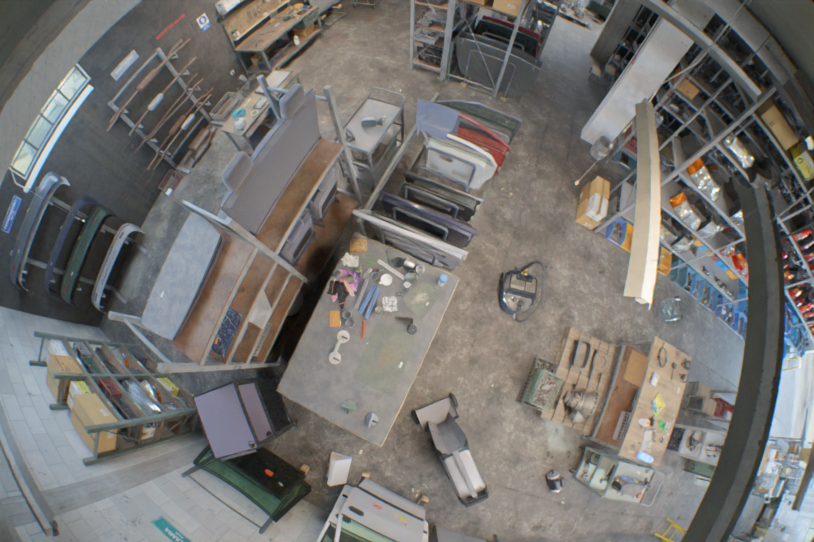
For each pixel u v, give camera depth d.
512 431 3.187
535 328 3.467
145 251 3.663
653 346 2.608
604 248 3.712
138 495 1.440
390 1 5.234
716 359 3.279
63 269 2.433
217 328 1.925
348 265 2.734
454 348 3.422
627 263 3.664
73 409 1.418
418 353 2.573
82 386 1.660
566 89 4.472
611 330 3.447
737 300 2.734
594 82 4.596
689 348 3.350
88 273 2.963
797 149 0.724
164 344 3.398
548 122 4.227
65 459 1.034
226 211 1.716
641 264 0.880
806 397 2.688
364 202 3.844
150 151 3.362
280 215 2.398
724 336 3.366
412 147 4.050
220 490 2.292
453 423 2.707
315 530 2.473
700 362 3.287
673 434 2.895
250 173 1.727
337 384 2.510
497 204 3.842
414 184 3.088
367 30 4.852
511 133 3.261
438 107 2.744
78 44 0.357
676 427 2.868
